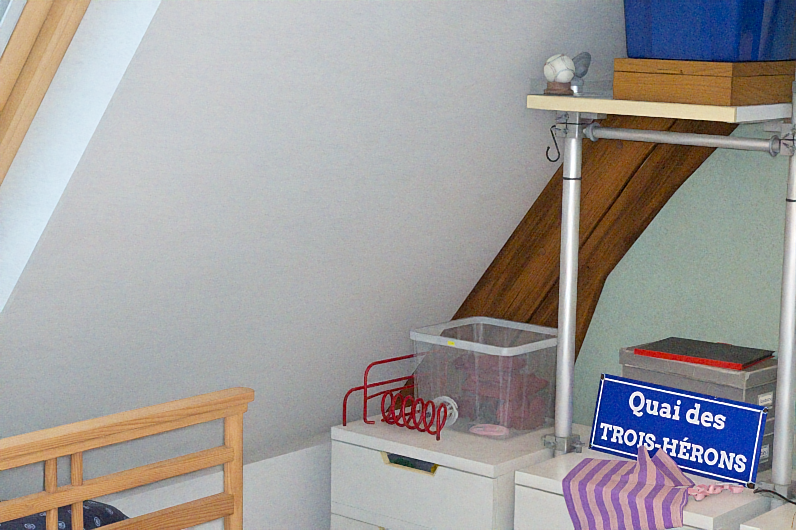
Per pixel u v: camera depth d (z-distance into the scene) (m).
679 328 4.467
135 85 3.159
